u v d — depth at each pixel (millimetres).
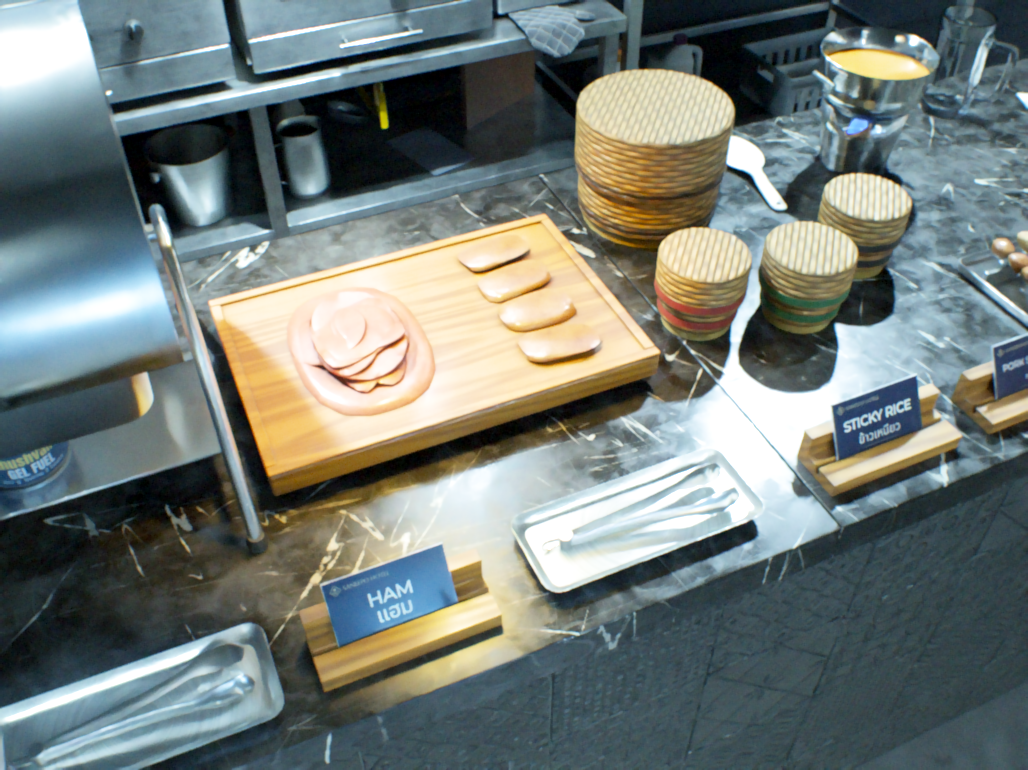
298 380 1063
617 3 3355
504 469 1024
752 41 3697
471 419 1028
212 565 938
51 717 819
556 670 906
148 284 733
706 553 944
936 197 1391
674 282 1115
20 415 802
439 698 850
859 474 992
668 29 3508
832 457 1009
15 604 906
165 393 1032
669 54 3204
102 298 724
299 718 823
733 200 1387
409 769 978
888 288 1239
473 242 1245
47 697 823
